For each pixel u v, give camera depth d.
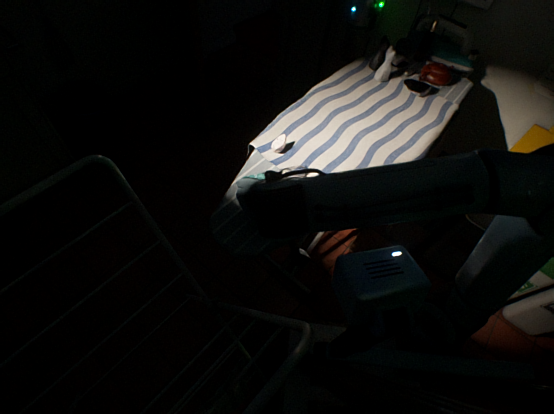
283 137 0.778
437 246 1.478
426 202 0.353
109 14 1.847
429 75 1.023
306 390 1.083
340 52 1.437
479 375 0.625
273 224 0.383
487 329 1.422
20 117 1.307
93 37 1.857
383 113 0.922
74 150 1.892
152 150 1.939
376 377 0.442
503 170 0.333
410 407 0.283
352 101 0.945
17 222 1.569
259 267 1.531
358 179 0.370
